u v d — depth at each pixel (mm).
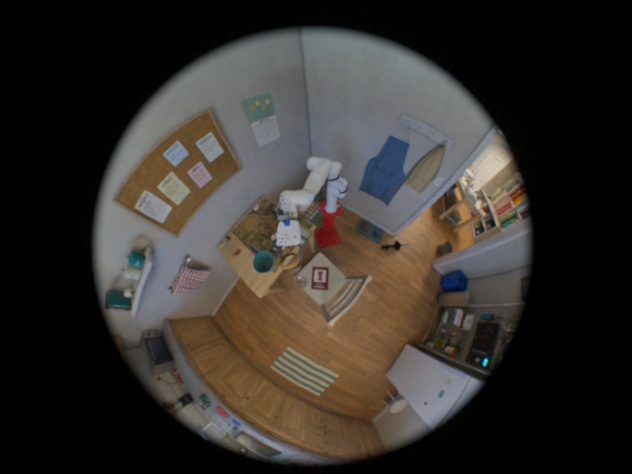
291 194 450
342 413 699
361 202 1678
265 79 324
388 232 1762
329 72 355
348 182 1513
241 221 1126
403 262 1573
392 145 703
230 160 671
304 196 449
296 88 530
